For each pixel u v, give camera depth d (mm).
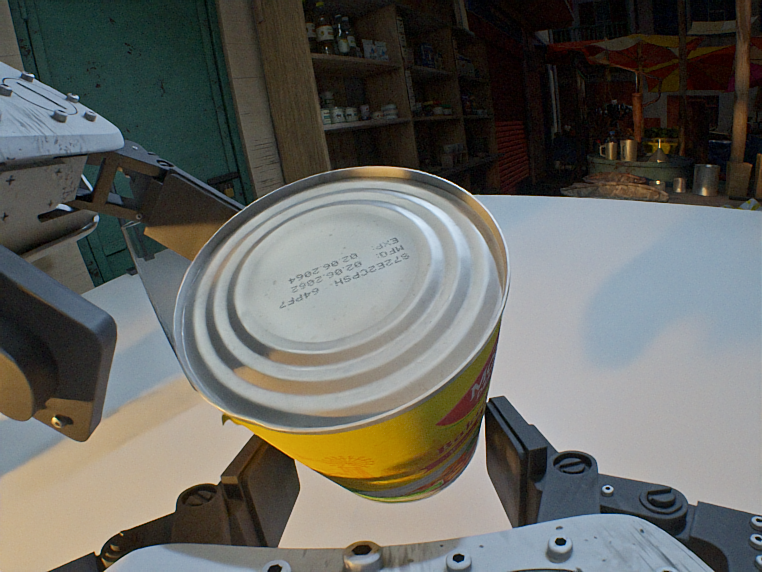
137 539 58
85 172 955
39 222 89
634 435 177
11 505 166
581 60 3907
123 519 166
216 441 232
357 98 1899
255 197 1534
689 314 271
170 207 125
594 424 194
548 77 6229
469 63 2495
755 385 176
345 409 53
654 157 1361
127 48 966
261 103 1444
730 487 125
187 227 129
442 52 2208
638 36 2931
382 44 1661
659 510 51
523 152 5196
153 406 276
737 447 143
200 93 1252
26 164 71
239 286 76
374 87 1890
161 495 185
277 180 1597
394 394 53
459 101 2316
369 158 2063
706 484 132
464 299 63
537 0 3715
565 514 54
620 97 8186
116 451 223
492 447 105
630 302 313
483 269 67
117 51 941
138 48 999
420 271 70
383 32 1691
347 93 1828
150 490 189
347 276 72
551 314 323
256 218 93
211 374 61
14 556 132
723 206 821
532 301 352
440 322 61
